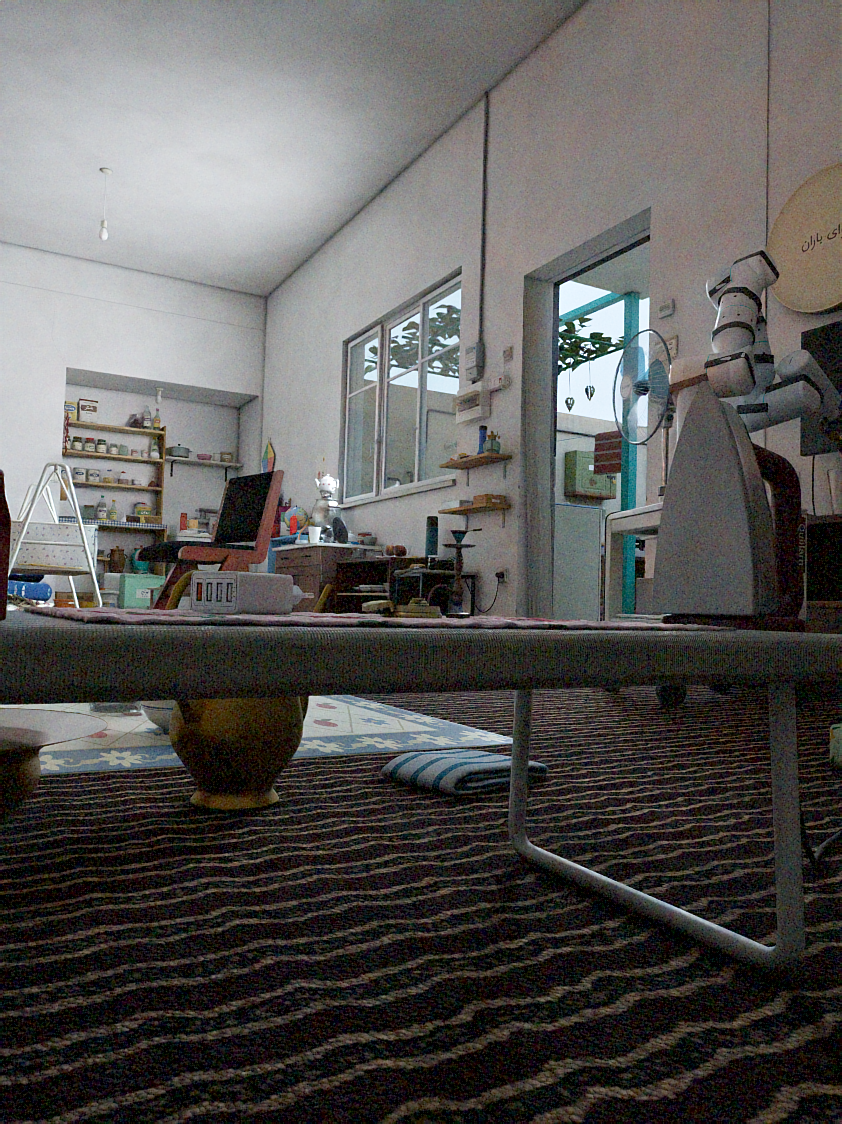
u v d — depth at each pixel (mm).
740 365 2181
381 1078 414
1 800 793
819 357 2852
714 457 705
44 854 754
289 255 7432
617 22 4006
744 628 675
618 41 3993
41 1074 409
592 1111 392
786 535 756
